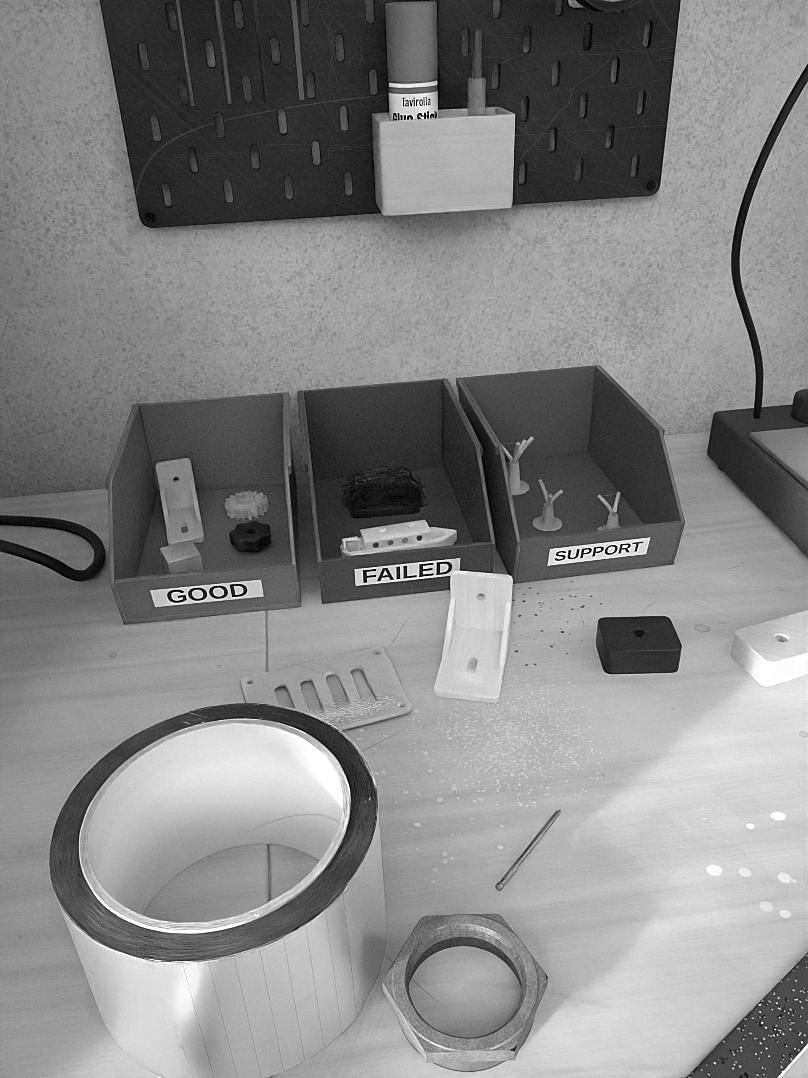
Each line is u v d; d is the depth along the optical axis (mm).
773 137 492
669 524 530
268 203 590
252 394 670
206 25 533
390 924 345
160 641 505
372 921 310
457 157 549
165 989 267
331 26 542
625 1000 316
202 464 642
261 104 559
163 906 356
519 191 609
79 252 601
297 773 350
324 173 585
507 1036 293
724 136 622
